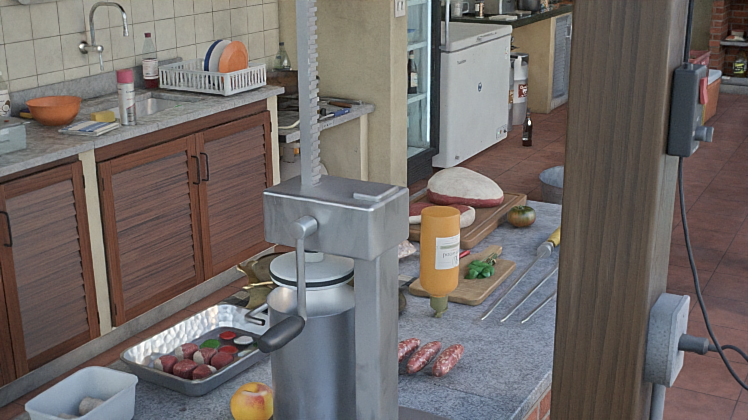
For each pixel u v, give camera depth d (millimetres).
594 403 1473
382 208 1238
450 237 1892
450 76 6138
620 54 1304
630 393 1438
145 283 3909
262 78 4484
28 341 3399
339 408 1364
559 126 7709
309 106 1270
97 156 3585
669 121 1333
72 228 3517
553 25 7981
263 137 4494
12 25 3865
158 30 4625
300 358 1329
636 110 1315
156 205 3908
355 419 1398
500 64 6839
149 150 3804
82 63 4227
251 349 1836
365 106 5256
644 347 1420
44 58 4035
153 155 3829
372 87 5303
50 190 3391
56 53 4089
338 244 1252
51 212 3414
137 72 4521
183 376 1688
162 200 3922
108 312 3762
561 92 8428
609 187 1365
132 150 3747
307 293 1434
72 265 3543
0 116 3430
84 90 4243
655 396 1484
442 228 1881
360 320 1301
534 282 2156
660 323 1416
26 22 3924
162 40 4660
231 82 4404
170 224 3999
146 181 3823
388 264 1286
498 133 6994
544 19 7634
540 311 2002
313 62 1259
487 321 1956
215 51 4345
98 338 3804
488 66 6647
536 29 8006
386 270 1283
